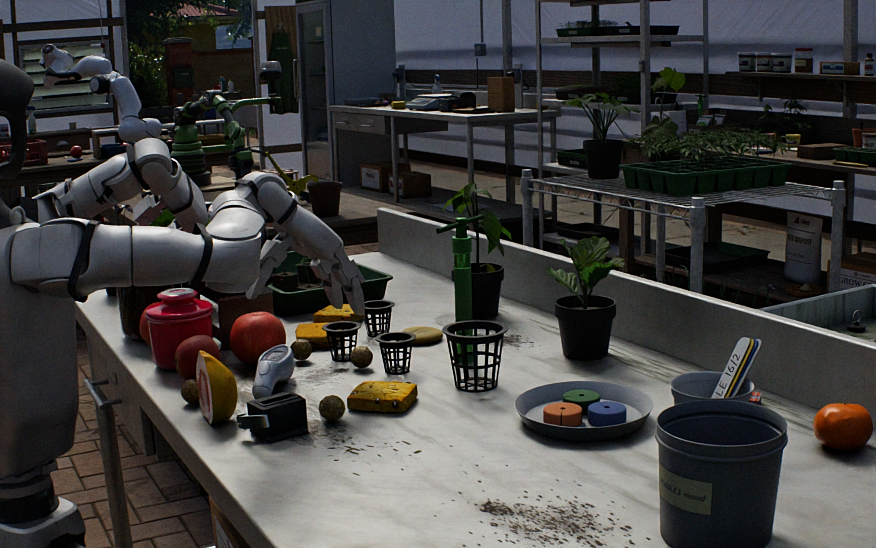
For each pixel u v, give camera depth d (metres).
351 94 8.262
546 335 1.617
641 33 5.049
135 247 1.071
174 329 1.450
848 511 0.960
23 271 1.049
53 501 1.207
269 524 0.984
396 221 2.231
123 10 8.541
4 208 1.112
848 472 1.051
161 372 1.477
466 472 1.100
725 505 0.869
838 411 1.095
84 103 8.563
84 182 1.362
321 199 3.143
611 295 1.593
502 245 1.858
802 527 0.934
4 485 1.169
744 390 1.116
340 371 1.462
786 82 4.868
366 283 1.828
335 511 1.012
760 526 0.884
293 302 1.772
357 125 7.657
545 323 1.687
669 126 2.440
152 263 1.078
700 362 1.430
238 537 1.836
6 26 8.032
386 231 2.282
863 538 0.903
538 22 5.818
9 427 1.090
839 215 2.212
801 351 1.257
